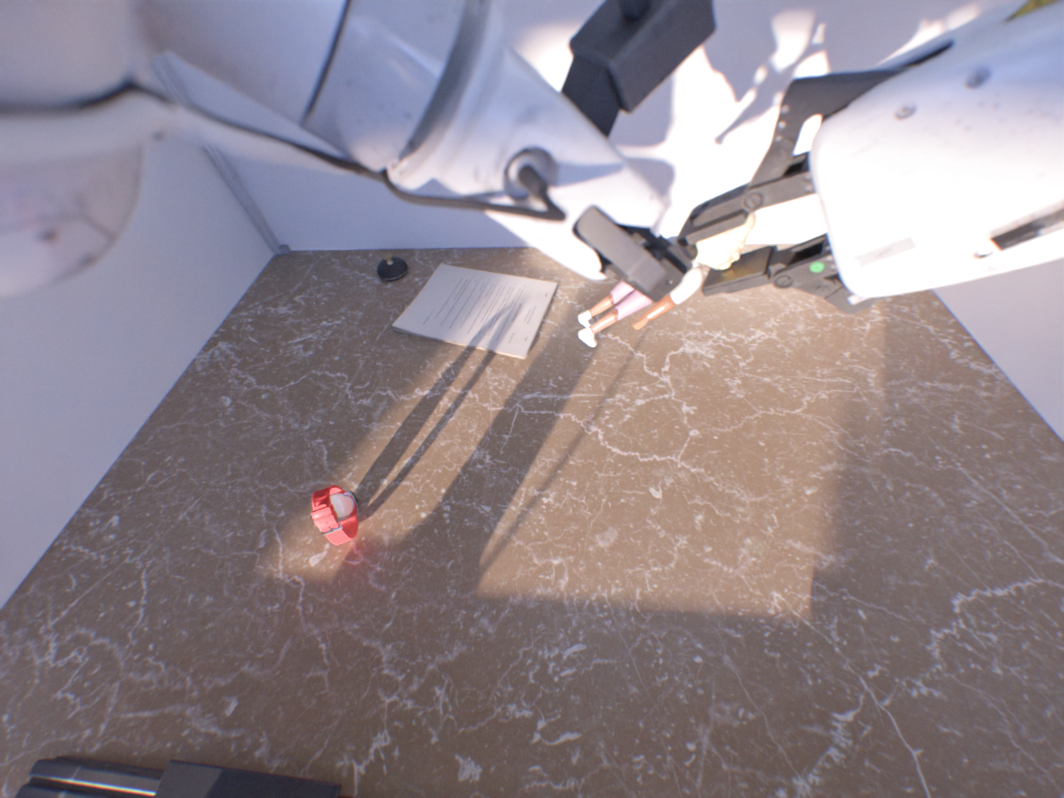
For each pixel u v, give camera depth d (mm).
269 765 398
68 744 420
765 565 477
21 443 524
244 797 359
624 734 393
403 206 865
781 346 683
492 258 903
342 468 599
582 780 375
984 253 165
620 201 157
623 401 637
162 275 704
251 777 366
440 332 755
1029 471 522
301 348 766
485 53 121
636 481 553
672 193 793
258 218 899
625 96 156
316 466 604
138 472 621
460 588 485
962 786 356
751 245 864
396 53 109
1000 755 366
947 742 373
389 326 787
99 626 488
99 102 63
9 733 429
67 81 58
